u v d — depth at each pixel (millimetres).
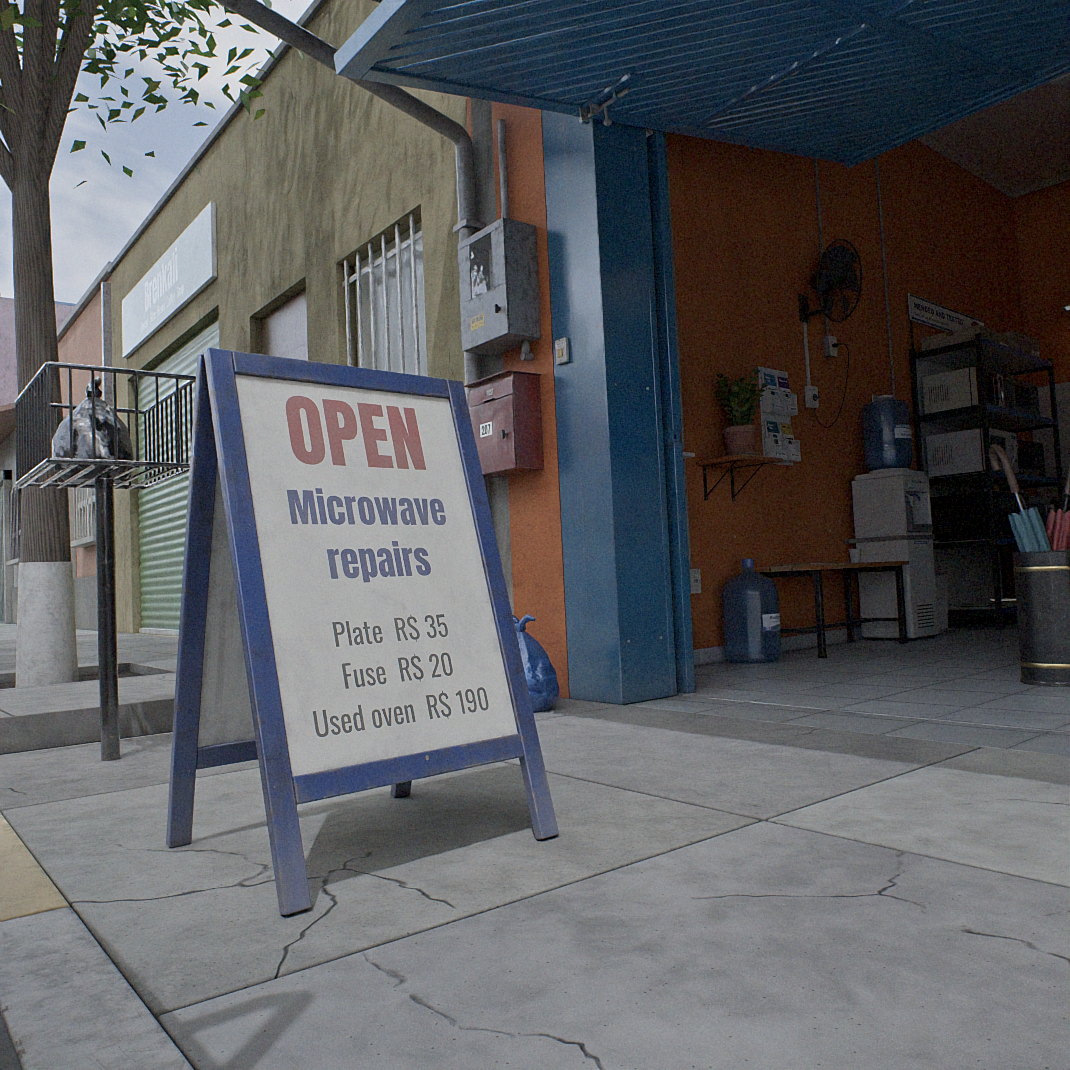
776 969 975
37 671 3814
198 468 1456
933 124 3781
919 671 3562
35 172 3956
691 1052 813
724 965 992
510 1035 860
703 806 1685
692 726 2551
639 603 3129
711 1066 788
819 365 5128
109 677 2431
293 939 1122
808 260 5133
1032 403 6203
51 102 4003
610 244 3165
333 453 1495
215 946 1109
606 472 3105
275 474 1413
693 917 1136
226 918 1204
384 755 1371
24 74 3872
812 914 1125
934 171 6336
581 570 3215
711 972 976
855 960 986
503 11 2350
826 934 1061
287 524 1397
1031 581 3022
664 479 3252
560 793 1830
